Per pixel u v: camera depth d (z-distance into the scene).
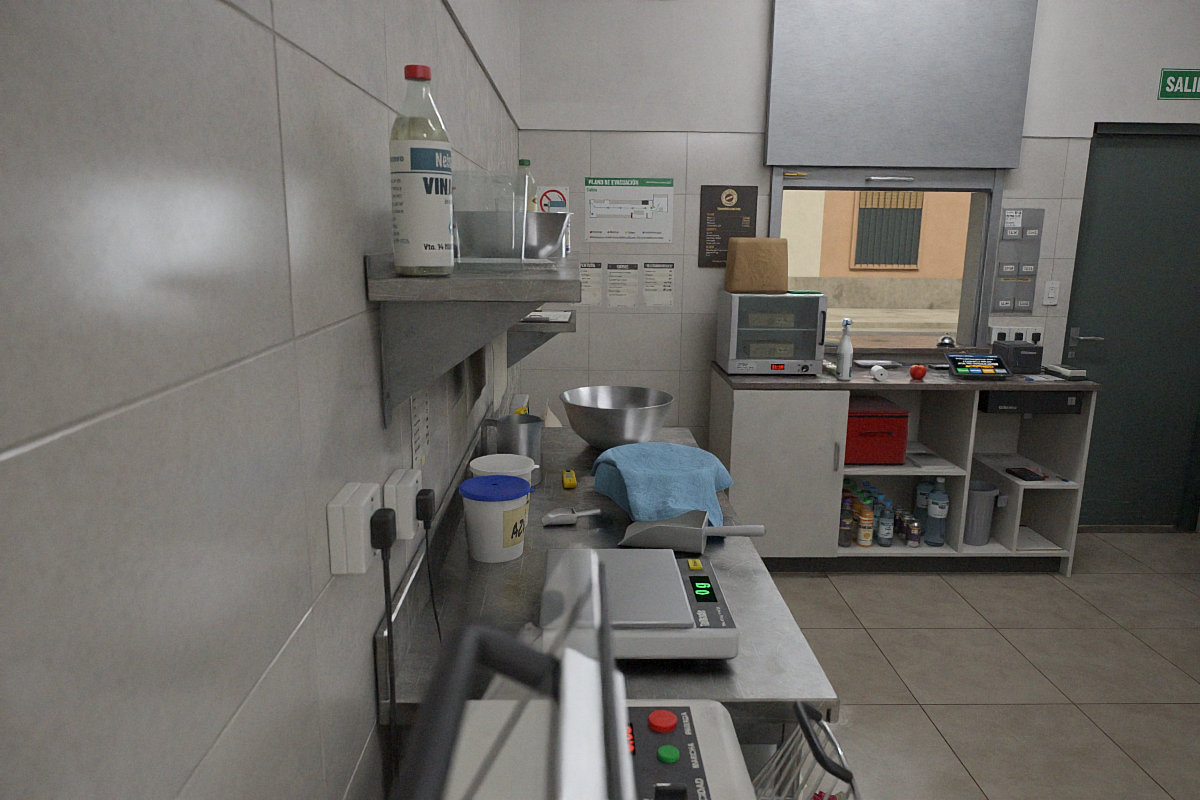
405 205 1.050
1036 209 3.853
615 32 3.639
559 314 2.916
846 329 3.472
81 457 0.453
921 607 3.352
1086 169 3.824
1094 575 3.687
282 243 0.760
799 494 3.530
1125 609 3.355
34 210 0.412
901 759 2.381
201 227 0.596
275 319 0.743
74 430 0.446
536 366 3.959
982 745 2.451
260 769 0.713
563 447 2.433
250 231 0.685
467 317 1.140
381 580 1.153
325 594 0.896
